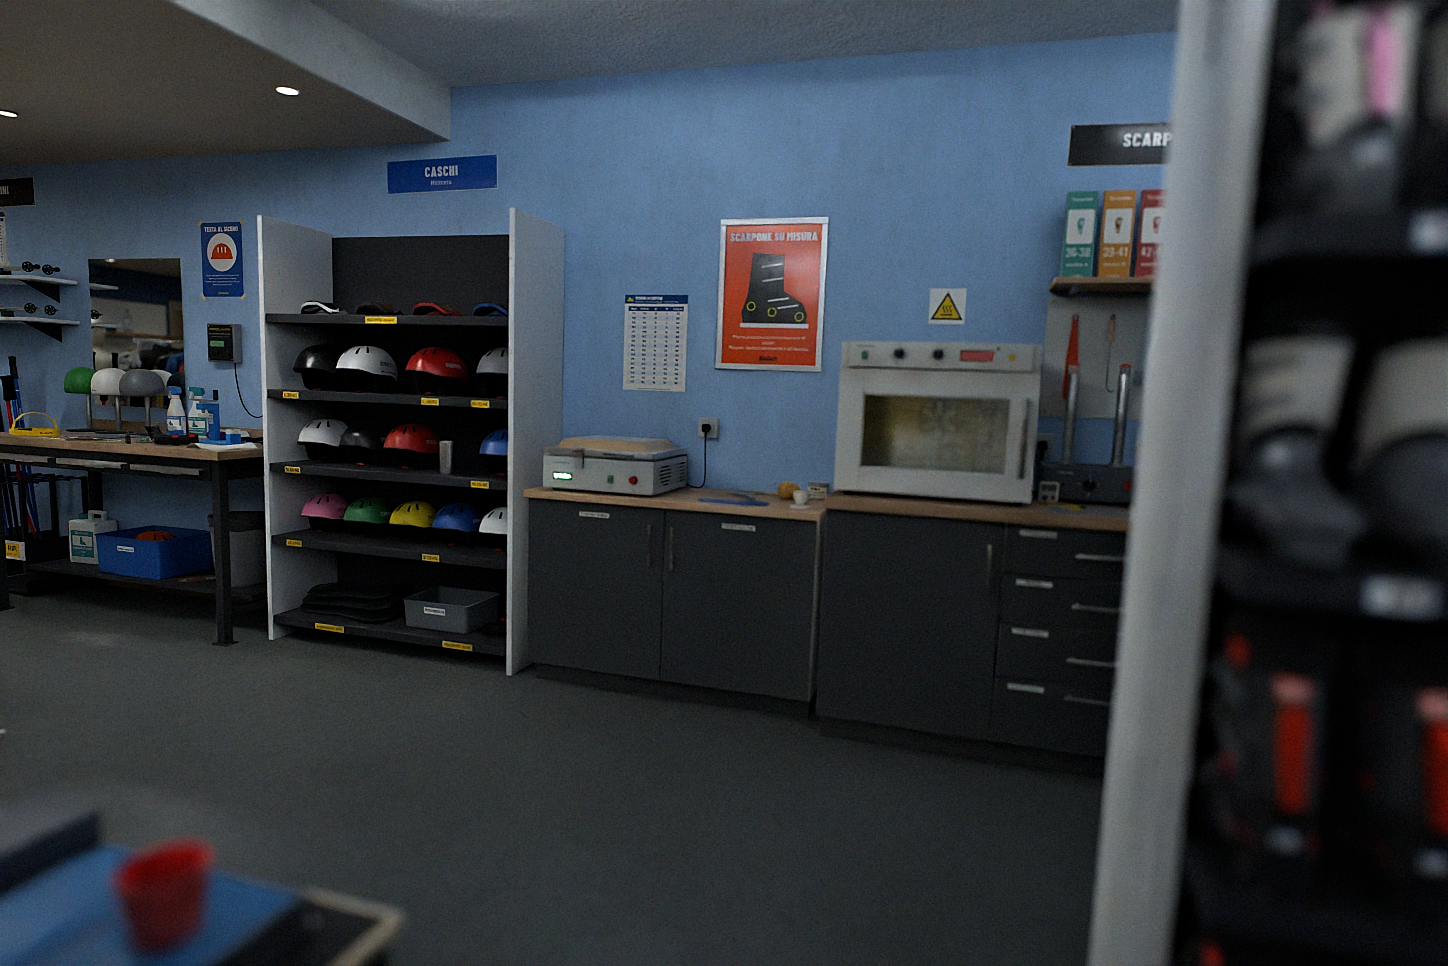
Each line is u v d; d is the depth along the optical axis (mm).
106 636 3793
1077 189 3068
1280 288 1291
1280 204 1130
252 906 1142
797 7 2854
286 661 3554
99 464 3792
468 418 3897
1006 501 2737
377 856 2131
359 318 3526
